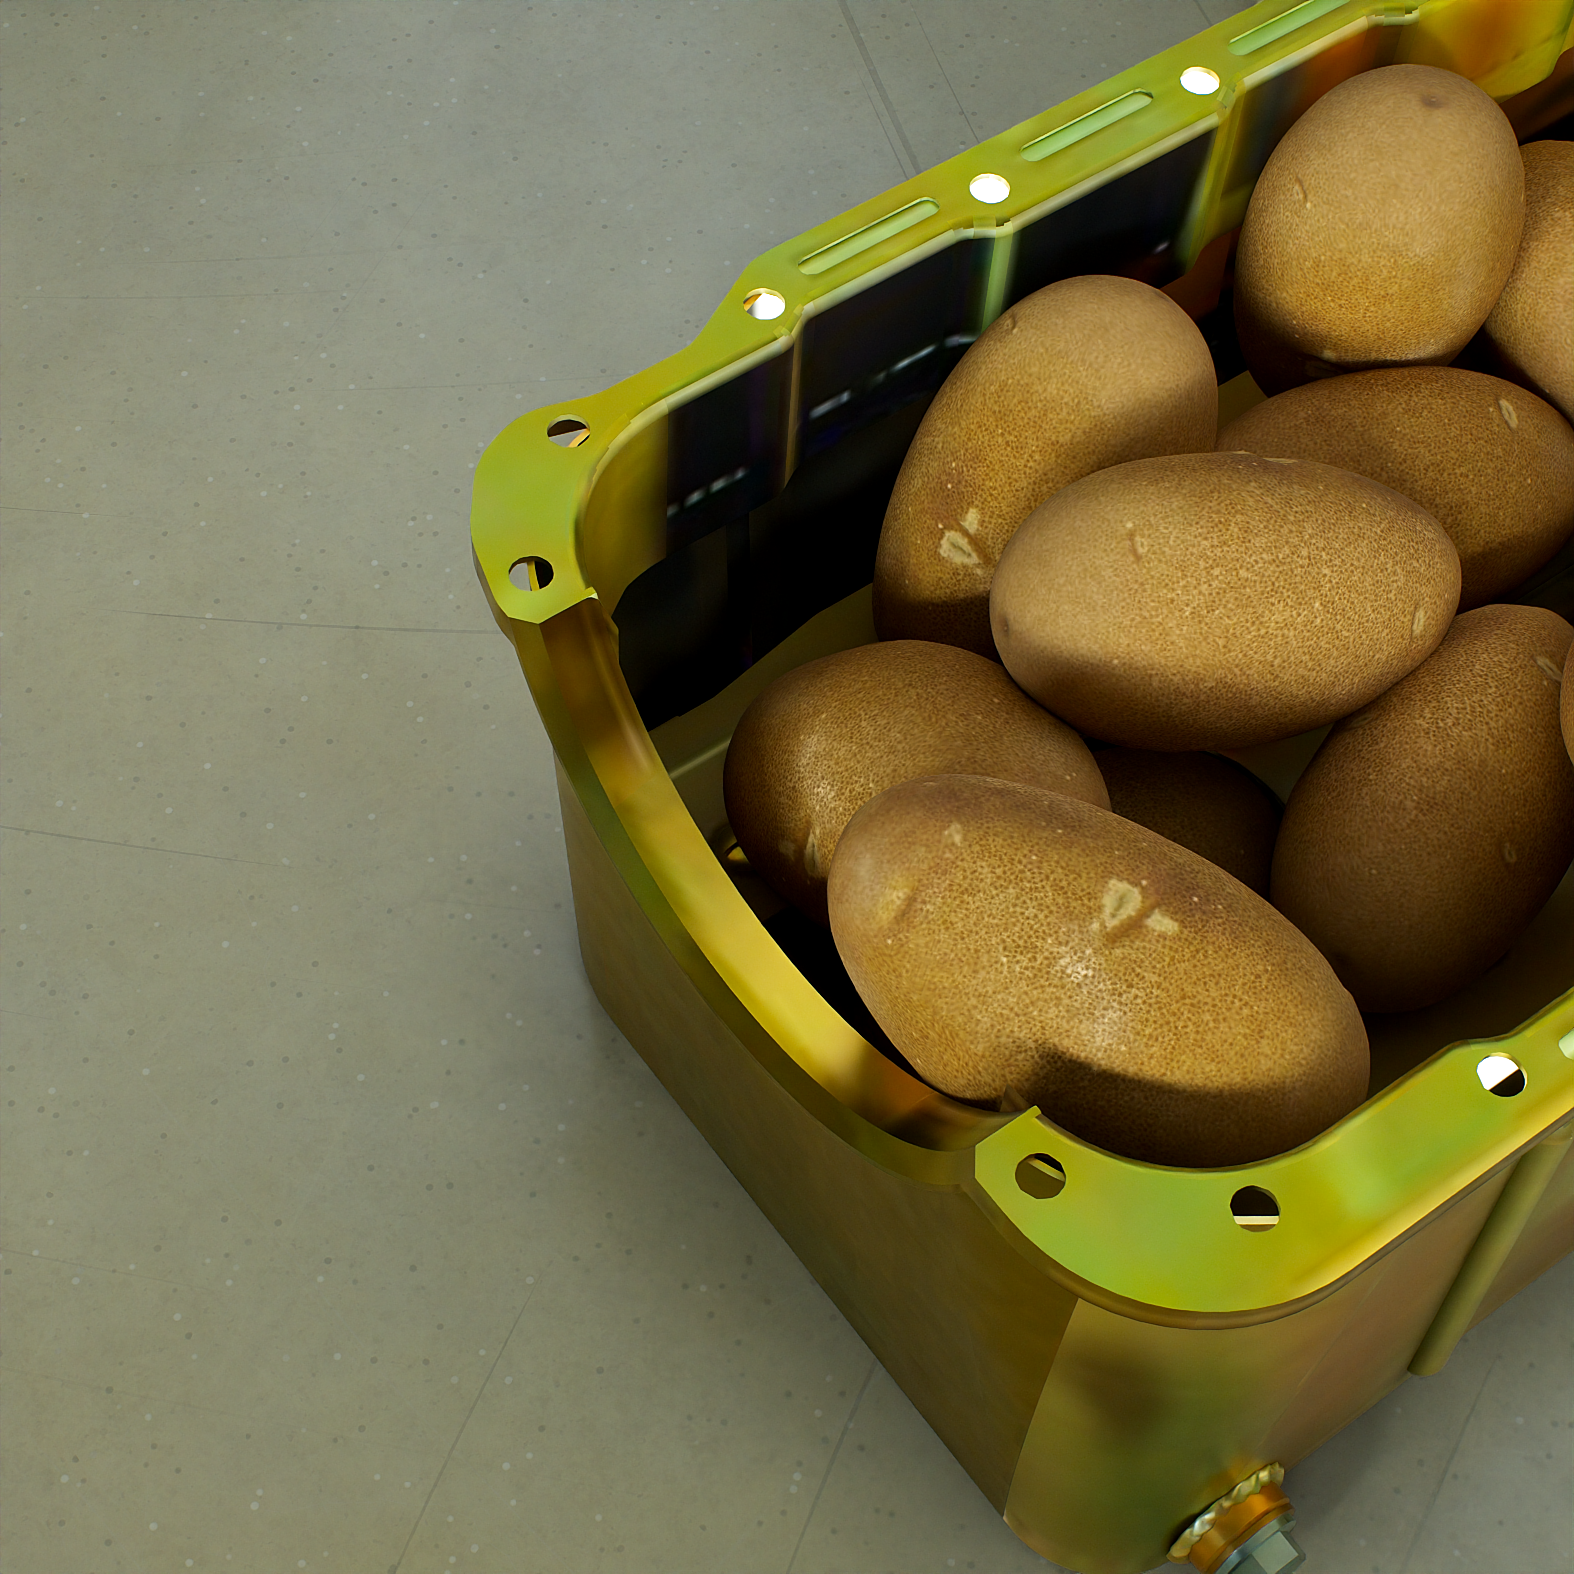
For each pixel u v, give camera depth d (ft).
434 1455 2.066
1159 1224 1.588
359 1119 2.206
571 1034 2.245
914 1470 2.059
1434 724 1.953
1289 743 2.215
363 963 2.278
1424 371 2.154
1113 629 1.870
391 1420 2.080
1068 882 1.684
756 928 1.862
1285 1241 1.585
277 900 2.309
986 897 1.685
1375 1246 1.586
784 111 2.769
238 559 2.488
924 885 1.698
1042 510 1.920
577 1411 2.083
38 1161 2.189
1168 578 1.864
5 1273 2.141
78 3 2.850
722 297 2.645
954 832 1.704
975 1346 1.848
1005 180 2.037
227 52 2.813
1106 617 1.868
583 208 2.703
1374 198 2.036
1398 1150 1.620
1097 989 1.669
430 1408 2.085
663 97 2.780
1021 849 1.694
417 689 2.416
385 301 2.643
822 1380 2.095
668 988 2.030
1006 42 2.818
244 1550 2.030
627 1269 2.141
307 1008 2.257
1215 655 1.886
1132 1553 1.974
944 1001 1.697
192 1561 2.026
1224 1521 1.947
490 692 2.414
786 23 2.832
